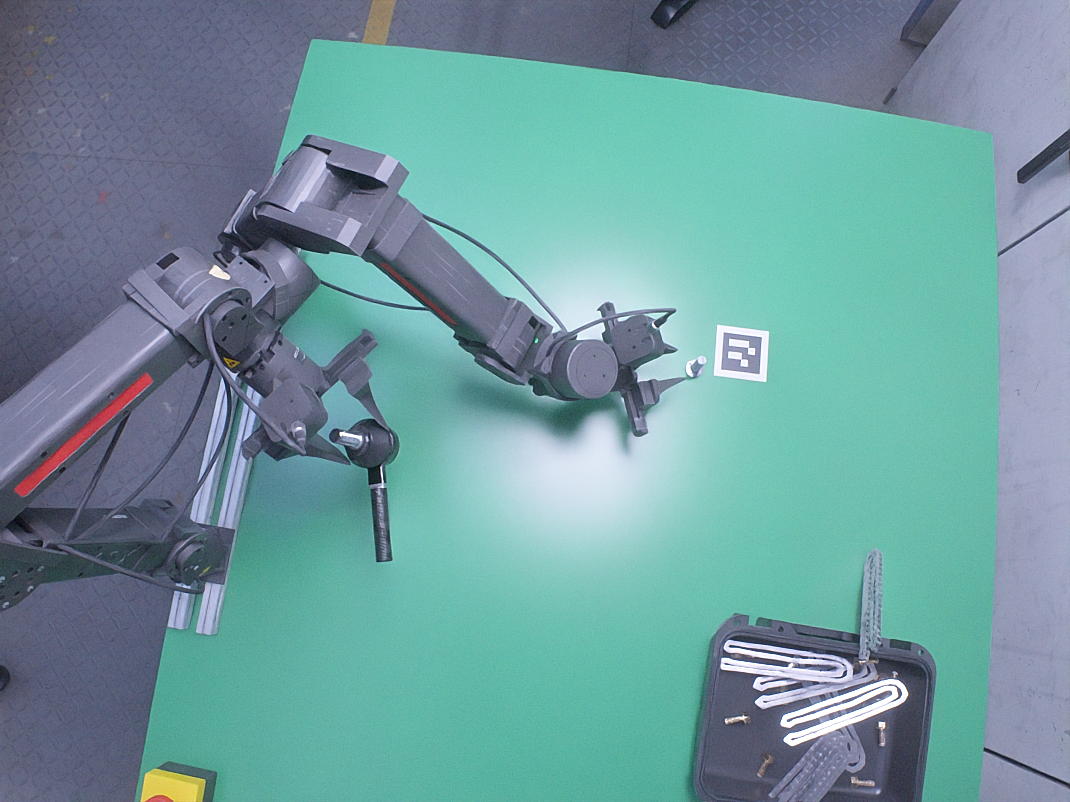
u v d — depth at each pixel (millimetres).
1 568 455
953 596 855
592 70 1003
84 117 1820
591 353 704
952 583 859
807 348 919
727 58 1840
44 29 1883
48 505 1611
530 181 968
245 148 1793
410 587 862
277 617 855
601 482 886
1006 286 1078
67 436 462
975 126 1207
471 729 829
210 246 1739
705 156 975
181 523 733
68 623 1557
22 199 1772
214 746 824
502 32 1858
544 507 880
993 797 936
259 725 829
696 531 874
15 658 1540
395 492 885
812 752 767
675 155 975
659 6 1831
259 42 1859
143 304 498
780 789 763
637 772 818
